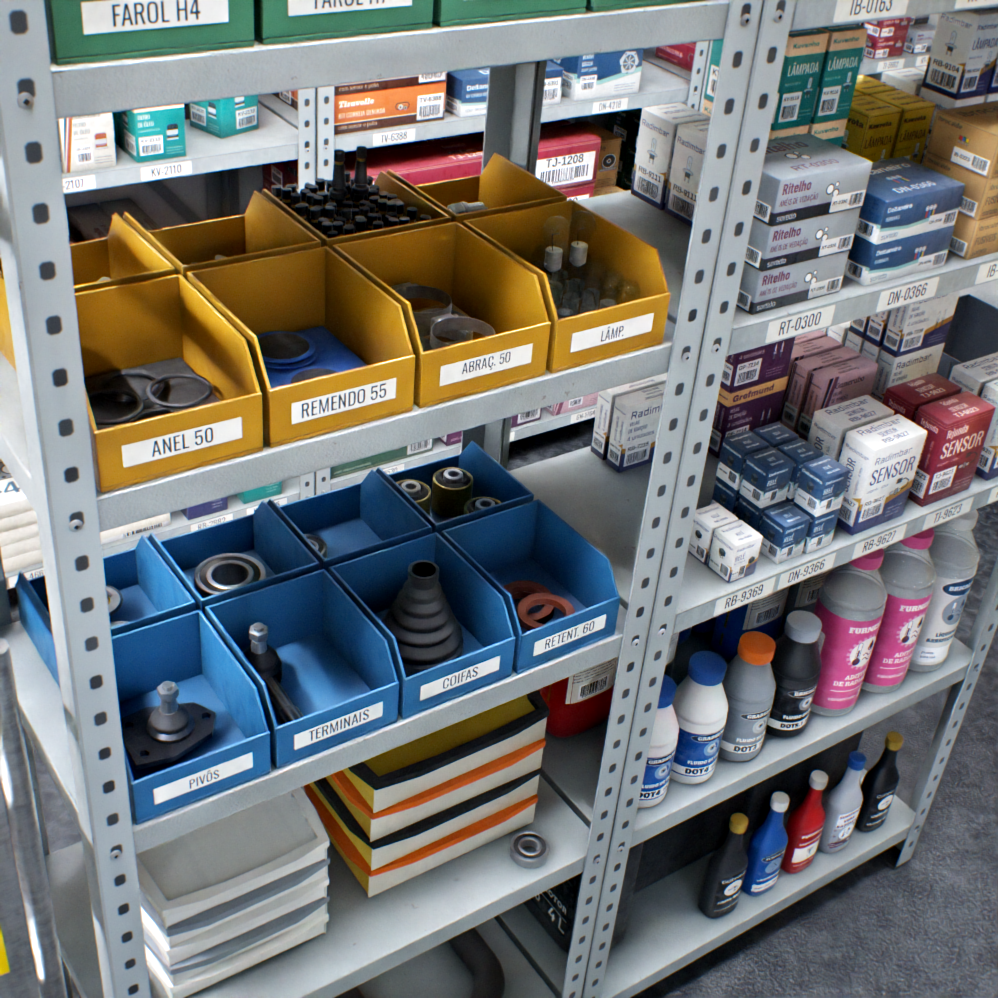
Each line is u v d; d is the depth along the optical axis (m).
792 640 1.705
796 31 1.385
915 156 1.578
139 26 0.791
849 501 1.566
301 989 1.403
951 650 1.957
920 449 1.568
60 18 0.764
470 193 1.379
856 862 2.073
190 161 2.249
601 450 1.668
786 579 1.522
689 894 1.976
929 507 1.643
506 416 1.130
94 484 0.928
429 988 1.808
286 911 1.406
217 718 1.241
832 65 1.417
